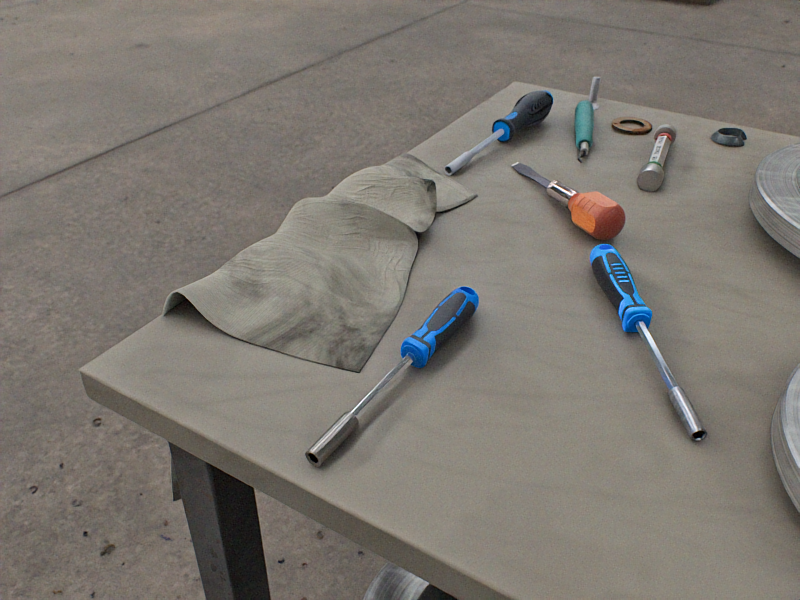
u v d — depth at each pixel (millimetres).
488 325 507
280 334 494
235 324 500
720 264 577
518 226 624
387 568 792
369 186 649
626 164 732
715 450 413
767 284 555
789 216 565
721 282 556
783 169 636
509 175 708
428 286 547
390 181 636
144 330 498
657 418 433
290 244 568
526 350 485
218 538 549
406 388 453
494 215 640
